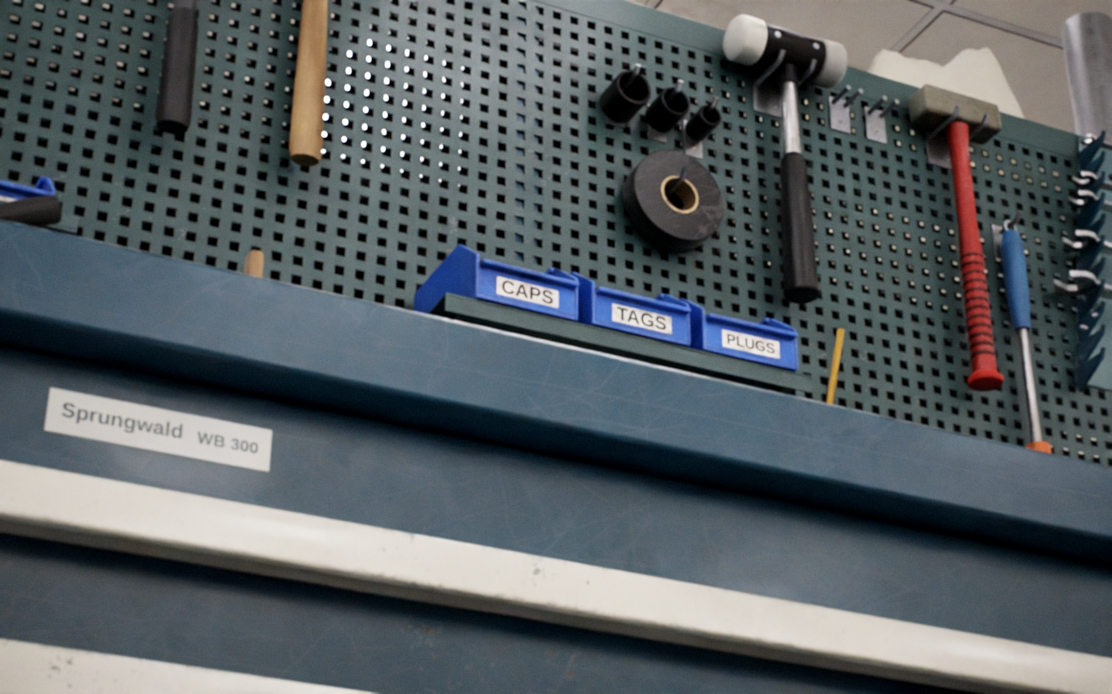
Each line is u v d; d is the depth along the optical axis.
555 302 1.784
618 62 2.160
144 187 1.834
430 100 2.024
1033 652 1.114
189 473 0.966
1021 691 1.129
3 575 0.906
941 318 2.197
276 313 0.992
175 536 0.922
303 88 1.911
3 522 0.917
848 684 1.080
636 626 1.038
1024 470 1.162
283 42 1.977
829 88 2.283
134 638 0.919
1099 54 2.698
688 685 1.036
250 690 0.906
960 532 1.157
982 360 2.145
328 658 0.956
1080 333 2.268
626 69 2.190
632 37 2.185
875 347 2.136
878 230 2.247
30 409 0.945
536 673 1.001
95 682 0.876
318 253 1.884
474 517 1.023
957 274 2.238
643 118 2.169
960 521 1.143
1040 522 1.149
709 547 1.078
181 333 0.964
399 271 1.914
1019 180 2.353
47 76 1.842
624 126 2.119
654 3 4.572
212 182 1.868
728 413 1.086
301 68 1.924
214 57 1.960
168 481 0.959
